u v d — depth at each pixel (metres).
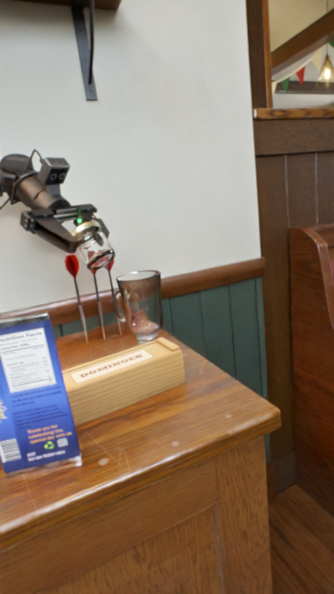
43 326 0.327
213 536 0.439
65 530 0.340
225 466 0.413
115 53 0.736
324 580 0.938
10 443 0.349
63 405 0.350
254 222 0.967
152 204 0.835
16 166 0.615
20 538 0.306
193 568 0.426
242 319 1.015
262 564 0.479
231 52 0.843
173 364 0.490
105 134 0.760
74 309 0.787
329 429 1.042
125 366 0.470
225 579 0.455
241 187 0.928
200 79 0.824
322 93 5.519
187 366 0.556
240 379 1.057
